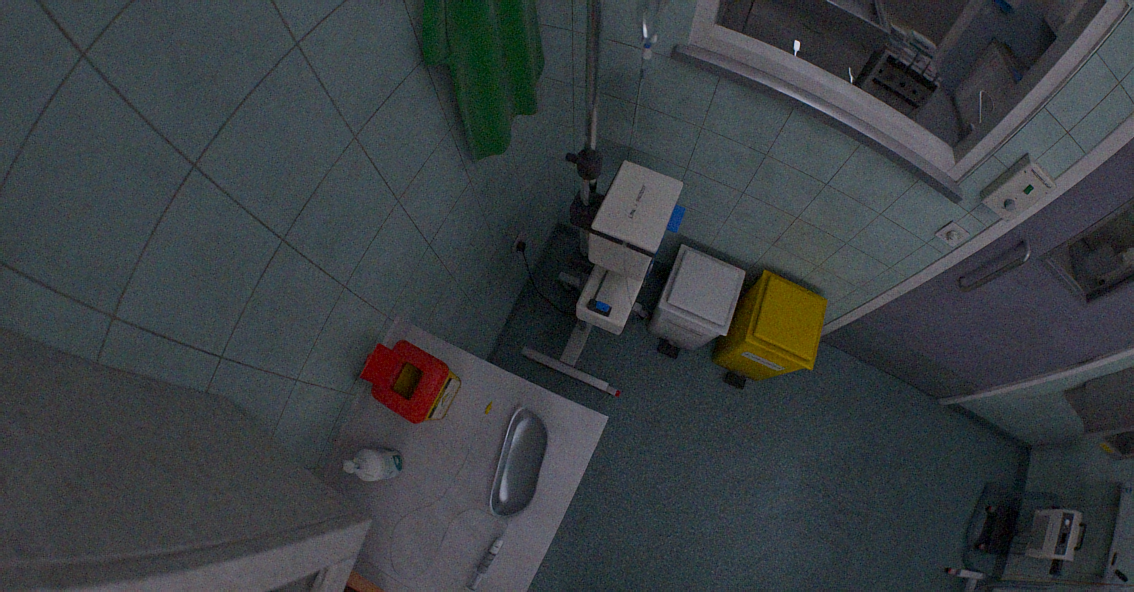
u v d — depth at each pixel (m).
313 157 0.496
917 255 1.011
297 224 0.521
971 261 0.885
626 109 1.116
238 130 0.353
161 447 0.237
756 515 1.617
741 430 1.747
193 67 0.254
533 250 1.794
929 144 0.704
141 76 0.199
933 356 1.428
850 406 1.762
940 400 1.723
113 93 0.176
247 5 0.272
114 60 0.160
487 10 0.608
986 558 1.380
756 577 1.519
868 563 1.489
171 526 0.167
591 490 1.676
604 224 0.730
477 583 0.775
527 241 1.660
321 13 0.375
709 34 0.783
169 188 0.291
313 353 0.664
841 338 1.735
